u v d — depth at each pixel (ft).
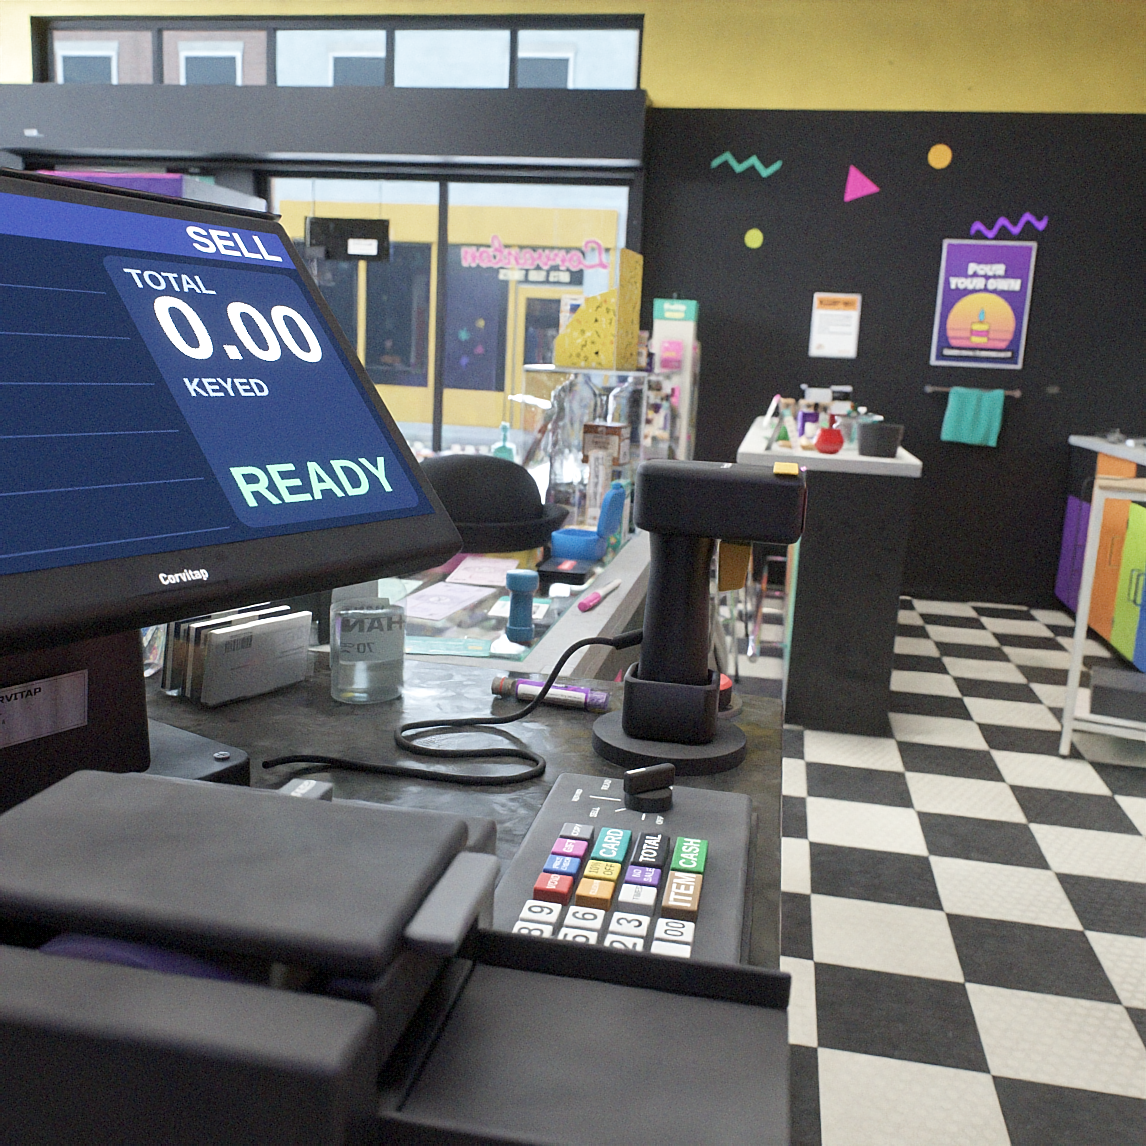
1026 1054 6.613
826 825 9.760
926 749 11.853
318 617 3.110
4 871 0.970
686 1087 0.994
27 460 1.439
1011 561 19.382
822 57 18.512
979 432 18.843
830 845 9.357
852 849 9.301
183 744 2.137
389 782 2.190
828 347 19.274
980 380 18.948
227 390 1.781
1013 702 13.721
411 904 0.961
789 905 8.283
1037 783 11.030
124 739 1.934
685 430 19.013
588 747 2.442
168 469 1.601
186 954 0.958
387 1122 0.880
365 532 1.832
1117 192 18.044
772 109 18.802
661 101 19.114
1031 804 10.481
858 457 11.931
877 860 9.118
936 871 8.973
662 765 1.988
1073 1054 6.637
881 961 7.567
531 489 4.816
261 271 2.017
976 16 17.974
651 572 2.382
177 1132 0.827
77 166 21.432
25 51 21.105
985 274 18.592
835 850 9.265
